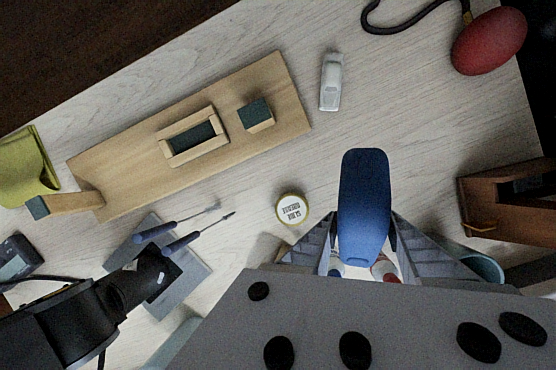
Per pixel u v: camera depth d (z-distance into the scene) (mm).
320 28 279
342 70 269
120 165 314
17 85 1100
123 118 321
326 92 273
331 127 297
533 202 222
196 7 969
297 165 309
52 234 363
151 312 360
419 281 66
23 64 1080
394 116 288
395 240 106
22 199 340
